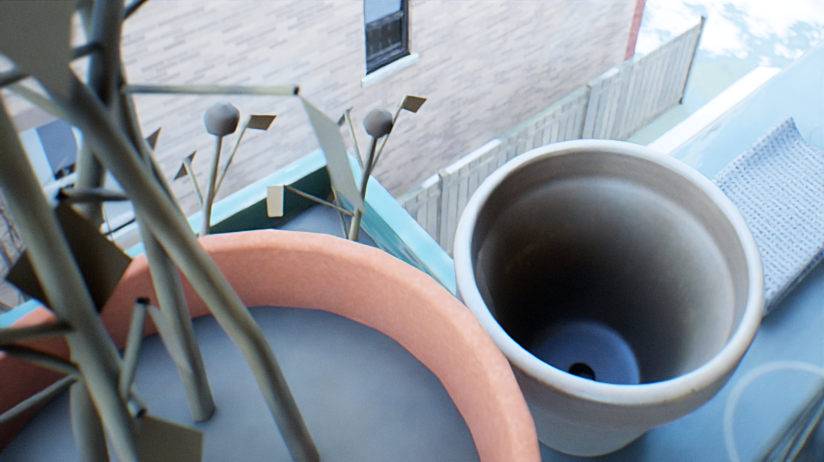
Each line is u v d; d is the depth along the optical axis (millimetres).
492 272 326
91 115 117
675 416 271
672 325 347
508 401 212
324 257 245
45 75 67
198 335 241
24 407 149
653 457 340
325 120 124
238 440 213
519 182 335
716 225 328
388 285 241
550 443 330
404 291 239
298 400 223
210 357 233
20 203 101
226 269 244
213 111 322
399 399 230
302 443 198
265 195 508
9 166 98
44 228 105
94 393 122
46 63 67
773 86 536
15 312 432
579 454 331
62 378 227
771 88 534
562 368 360
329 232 516
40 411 222
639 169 346
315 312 252
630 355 367
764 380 371
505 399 213
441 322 232
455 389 234
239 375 228
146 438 124
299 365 233
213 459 208
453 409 233
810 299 408
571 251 364
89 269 117
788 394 367
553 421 301
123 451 131
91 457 174
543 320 373
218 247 241
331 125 126
